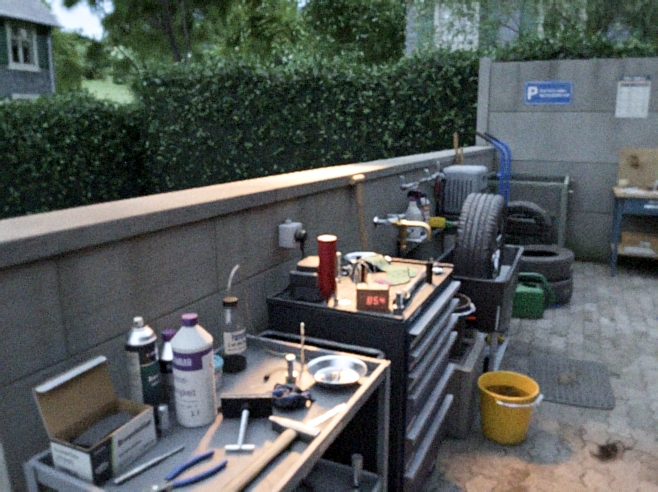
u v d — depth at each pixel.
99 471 0.897
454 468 2.234
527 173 5.806
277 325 1.644
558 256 4.207
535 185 4.680
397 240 2.944
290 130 8.318
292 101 8.394
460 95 7.213
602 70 5.350
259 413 1.125
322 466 1.484
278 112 8.528
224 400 1.107
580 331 3.753
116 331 1.159
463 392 2.394
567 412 2.666
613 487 2.082
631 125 5.338
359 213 2.279
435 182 3.352
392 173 2.745
